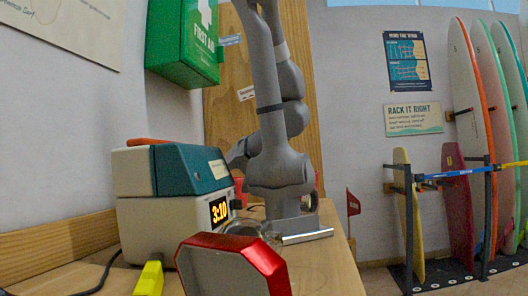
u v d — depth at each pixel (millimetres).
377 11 2630
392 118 2580
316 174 932
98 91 534
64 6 402
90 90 507
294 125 644
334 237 519
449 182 2258
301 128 645
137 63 691
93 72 516
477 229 2212
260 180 549
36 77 358
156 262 329
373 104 2616
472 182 2240
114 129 589
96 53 516
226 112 1151
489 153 1920
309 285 320
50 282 292
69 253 387
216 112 1155
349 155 2628
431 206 2529
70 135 446
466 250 2025
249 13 506
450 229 2343
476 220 2221
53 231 361
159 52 718
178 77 852
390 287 2085
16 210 303
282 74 619
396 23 2607
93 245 455
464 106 2210
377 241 2576
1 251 248
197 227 379
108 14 546
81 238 426
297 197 552
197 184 390
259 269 148
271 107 528
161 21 721
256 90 533
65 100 434
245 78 1147
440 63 2551
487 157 1808
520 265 1777
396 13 2609
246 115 1142
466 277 1904
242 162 710
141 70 712
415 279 2117
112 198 559
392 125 2578
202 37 838
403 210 2283
